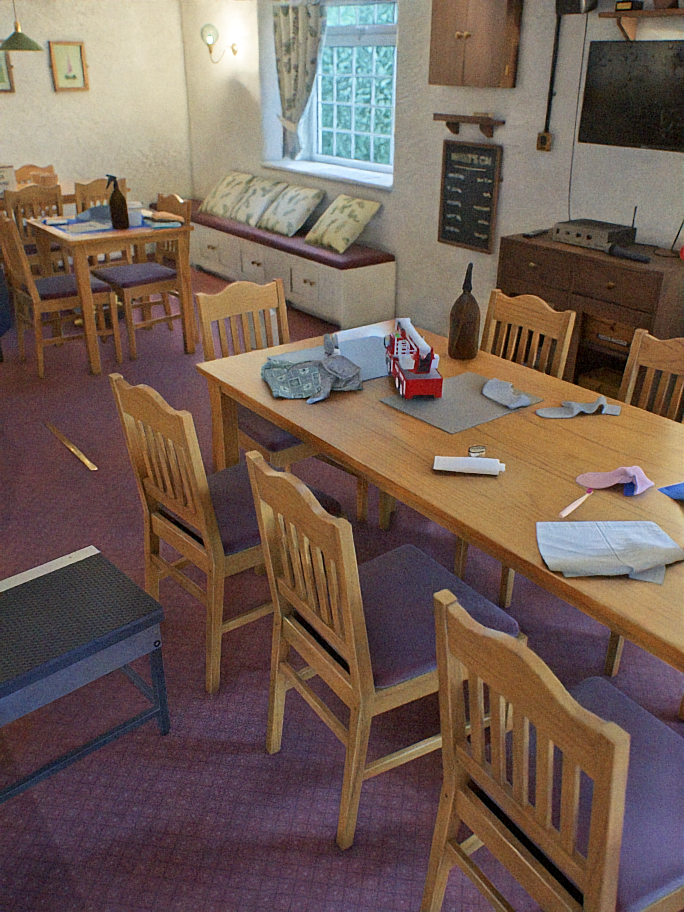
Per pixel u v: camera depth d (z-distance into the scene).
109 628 1.856
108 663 1.877
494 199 4.410
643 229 3.776
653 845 1.287
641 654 2.387
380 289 5.234
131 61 6.488
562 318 2.640
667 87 3.413
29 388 4.259
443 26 4.264
